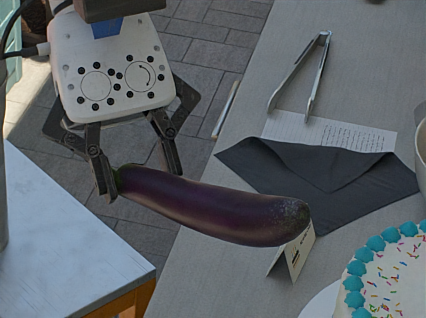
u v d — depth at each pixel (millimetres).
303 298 1290
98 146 984
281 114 1580
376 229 1396
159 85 998
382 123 1579
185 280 1301
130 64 993
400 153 1525
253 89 1626
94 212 2777
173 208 944
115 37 995
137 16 1005
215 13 3588
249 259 1337
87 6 876
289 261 1293
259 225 880
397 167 1497
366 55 1720
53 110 990
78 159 2943
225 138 1527
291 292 1297
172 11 3579
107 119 1012
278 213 872
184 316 1255
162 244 2700
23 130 3027
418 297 1010
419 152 1422
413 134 1563
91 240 1551
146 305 1542
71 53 986
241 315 1262
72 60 985
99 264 1514
